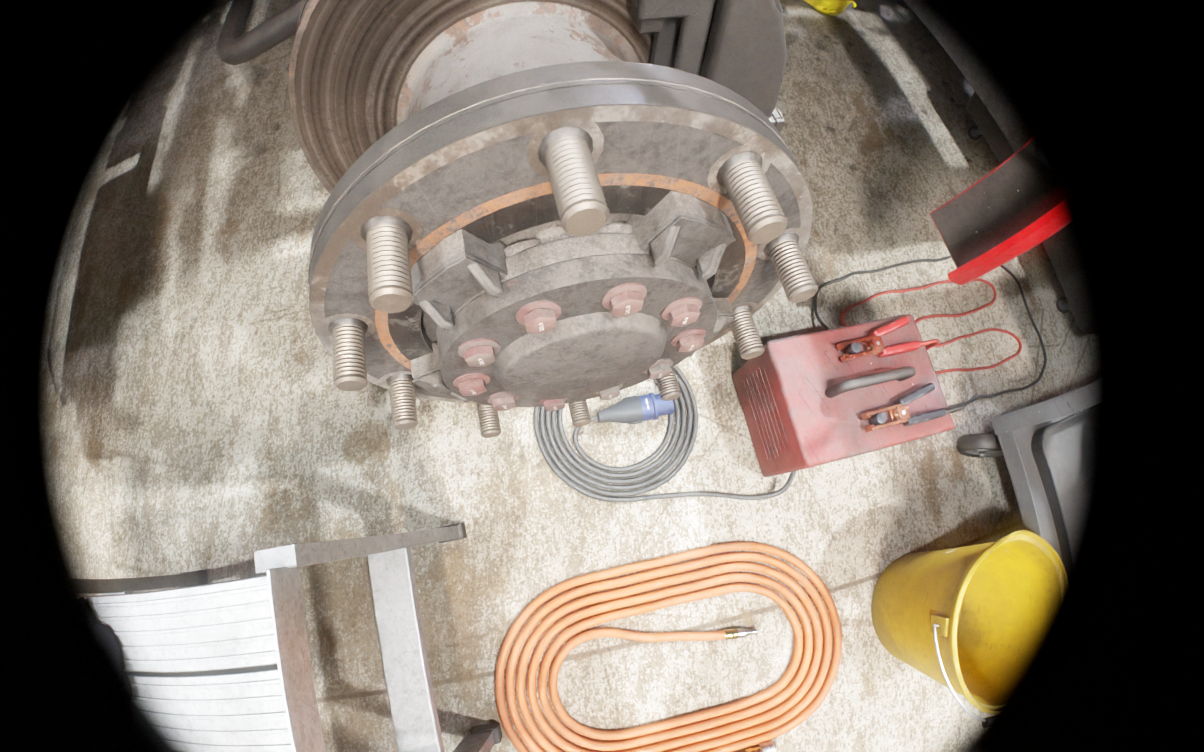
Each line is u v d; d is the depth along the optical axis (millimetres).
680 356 403
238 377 972
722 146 231
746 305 417
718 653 828
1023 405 944
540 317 268
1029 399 947
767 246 328
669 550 877
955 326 994
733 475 912
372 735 791
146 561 867
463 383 348
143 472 917
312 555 452
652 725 785
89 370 981
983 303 1009
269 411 951
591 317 296
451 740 790
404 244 234
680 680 816
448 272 252
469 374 343
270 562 429
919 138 1139
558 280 261
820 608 832
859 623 836
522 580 864
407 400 399
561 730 782
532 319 270
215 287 1031
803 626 827
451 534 824
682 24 327
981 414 939
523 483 911
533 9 331
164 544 878
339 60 334
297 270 1038
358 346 306
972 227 664
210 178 1118
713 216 269
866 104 1167
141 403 958
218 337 997
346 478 915
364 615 848
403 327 332
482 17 330
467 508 899
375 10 305
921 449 921
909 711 787
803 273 310
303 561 436
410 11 313
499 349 313
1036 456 772
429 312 276
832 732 784
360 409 951
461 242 248
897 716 786
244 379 970
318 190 1096
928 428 731
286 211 1082
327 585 861
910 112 1165
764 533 883
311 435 938
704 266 290
